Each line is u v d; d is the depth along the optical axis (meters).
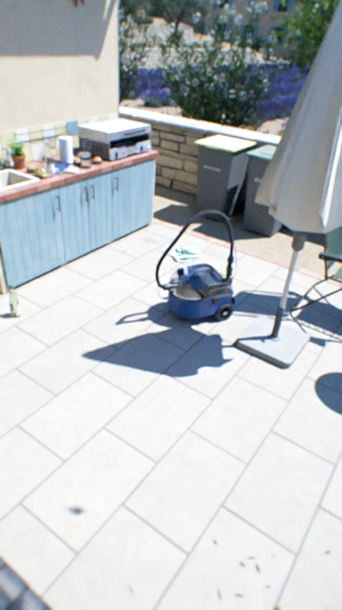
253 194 4.796
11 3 3.321
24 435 2.414
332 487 2.253
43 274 3.944
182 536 1.986
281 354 3.072
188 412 2.636
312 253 4.689
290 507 2.143
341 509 2.150
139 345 3.156
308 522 2.082
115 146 4.311
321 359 3.147
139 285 3.883
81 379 2.822
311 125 2.270
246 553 1.941
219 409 2.674
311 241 4.963
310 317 3.610
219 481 2.244
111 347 3.120
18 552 1.884
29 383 2.760
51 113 4.004
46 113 3.959
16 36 3.449
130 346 3.140
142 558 1.895
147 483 2.208
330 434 2.555
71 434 2.440
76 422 2.516
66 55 3.899
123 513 2.064
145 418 2.574
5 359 2.938
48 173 3.585
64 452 2.335
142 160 4.414
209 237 4.864
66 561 1.864
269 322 3.403
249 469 2.317
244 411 2.671
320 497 2.201
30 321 3.322
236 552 1.942
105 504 2.097
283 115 12.400
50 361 2.950
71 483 2.181
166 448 2.400
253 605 1.767
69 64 3.962
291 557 1.938
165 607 1.742
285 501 2.169
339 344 3.315
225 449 2.419
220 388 2.829
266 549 1.961
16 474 2.204
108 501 2.111
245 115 7.282
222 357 3.100
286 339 3.227
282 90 15.407
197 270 3.336
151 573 1.845
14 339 3.126
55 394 2.695
